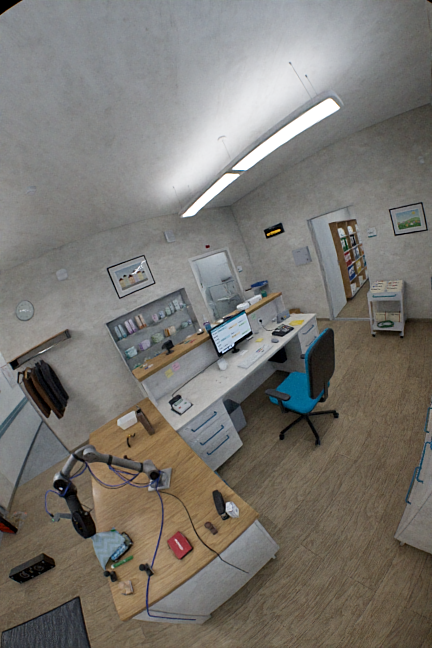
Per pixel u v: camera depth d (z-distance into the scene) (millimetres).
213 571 543
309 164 2568
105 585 754
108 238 2834
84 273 2666
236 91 975
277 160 2482
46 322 2364
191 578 479
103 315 2893
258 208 3779
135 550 586
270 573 755
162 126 1171
